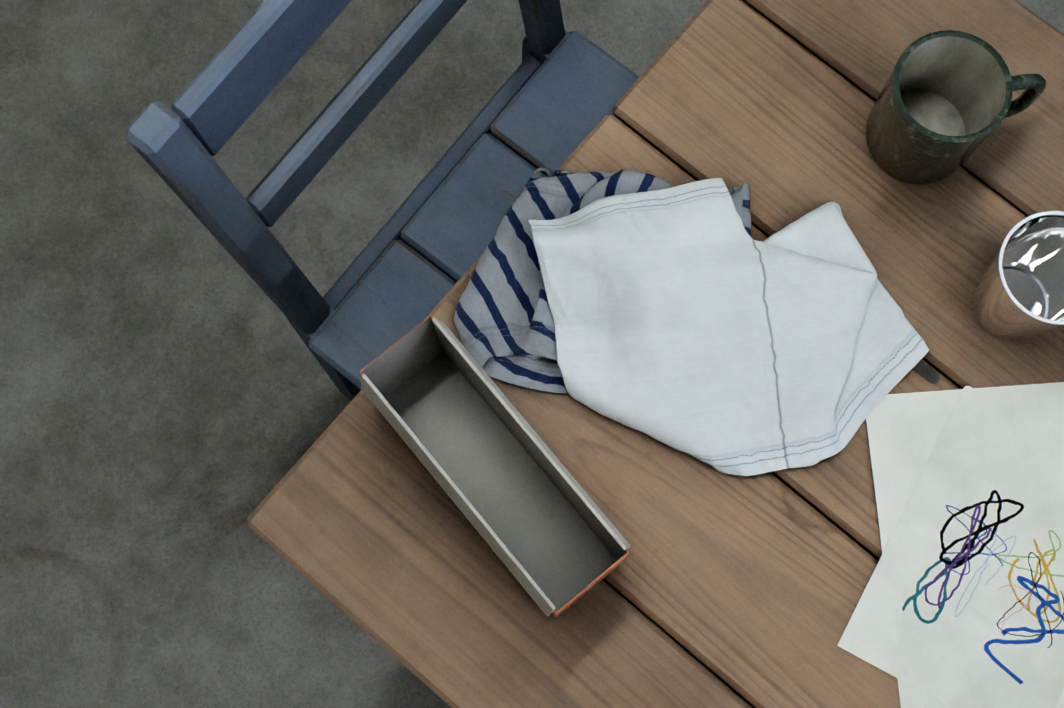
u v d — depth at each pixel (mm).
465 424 1000
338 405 1756
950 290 1019
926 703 956
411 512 988
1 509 1732
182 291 1789
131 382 1764
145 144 920
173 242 1803
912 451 993
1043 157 1040
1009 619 966
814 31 1063
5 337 1778
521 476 992
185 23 1868
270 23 946
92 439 1749
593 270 987
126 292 1789
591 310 998
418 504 989
